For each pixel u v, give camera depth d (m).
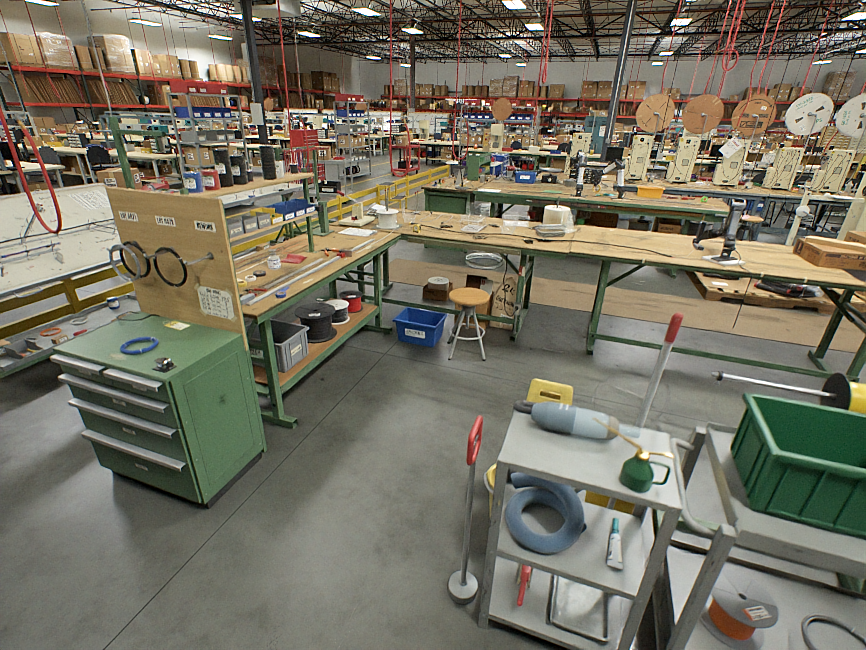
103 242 3.474
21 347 3.257
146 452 2.109
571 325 4.258
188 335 2.195
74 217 3.504
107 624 1.725
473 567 1.976
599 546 1.562
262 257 3.132
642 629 1.754
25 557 1.970
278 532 2.115
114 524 2.135
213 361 2.071
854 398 1.658
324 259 3.122
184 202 2.013
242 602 1.813
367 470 2.491
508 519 1.602
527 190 6.021
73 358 2.021
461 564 1.987
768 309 4.713
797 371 3.296
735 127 7.346
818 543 1.152
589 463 1.369
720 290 5.212
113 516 2.176
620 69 10.276
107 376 1.925
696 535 2.153
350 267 3.121
